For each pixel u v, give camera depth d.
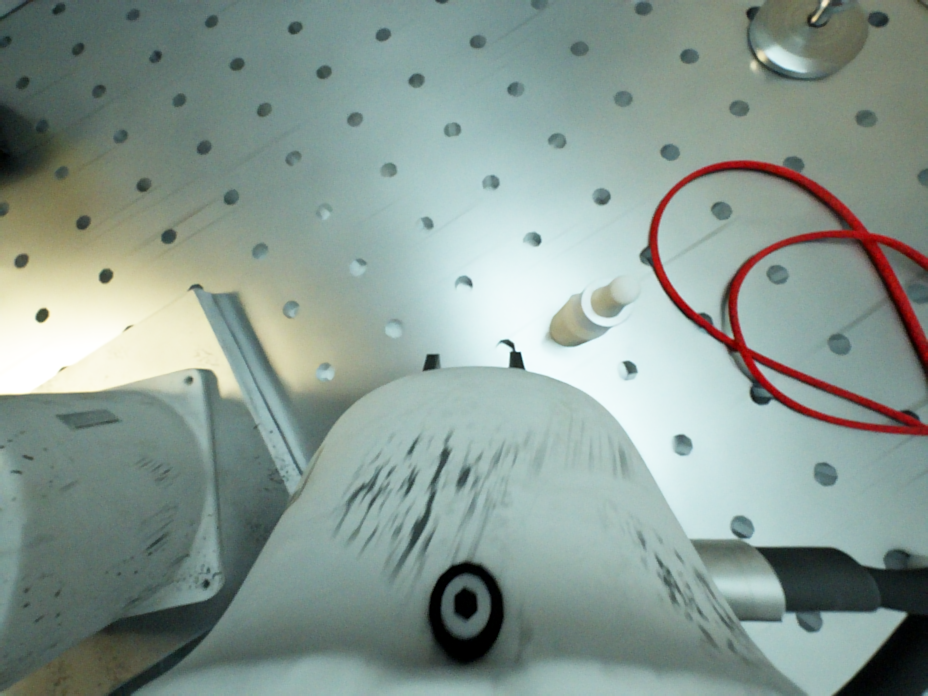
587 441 0.051
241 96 0.235
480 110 0.215
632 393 0.180
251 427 0.182
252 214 0.219
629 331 0.185
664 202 0.190
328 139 0.223
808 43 0.194
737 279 0.180
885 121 0.190
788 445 0.169
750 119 0.198
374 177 0.215
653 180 0.198
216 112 0.234
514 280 0.196
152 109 0.240
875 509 0.162
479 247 0.201
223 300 0.211
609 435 0.056
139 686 0.180
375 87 0.226
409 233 0.207
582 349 0.186
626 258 0.192
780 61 0.196
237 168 0.226
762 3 0.209
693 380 0.178
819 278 0.180
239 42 0.242
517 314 0.192
